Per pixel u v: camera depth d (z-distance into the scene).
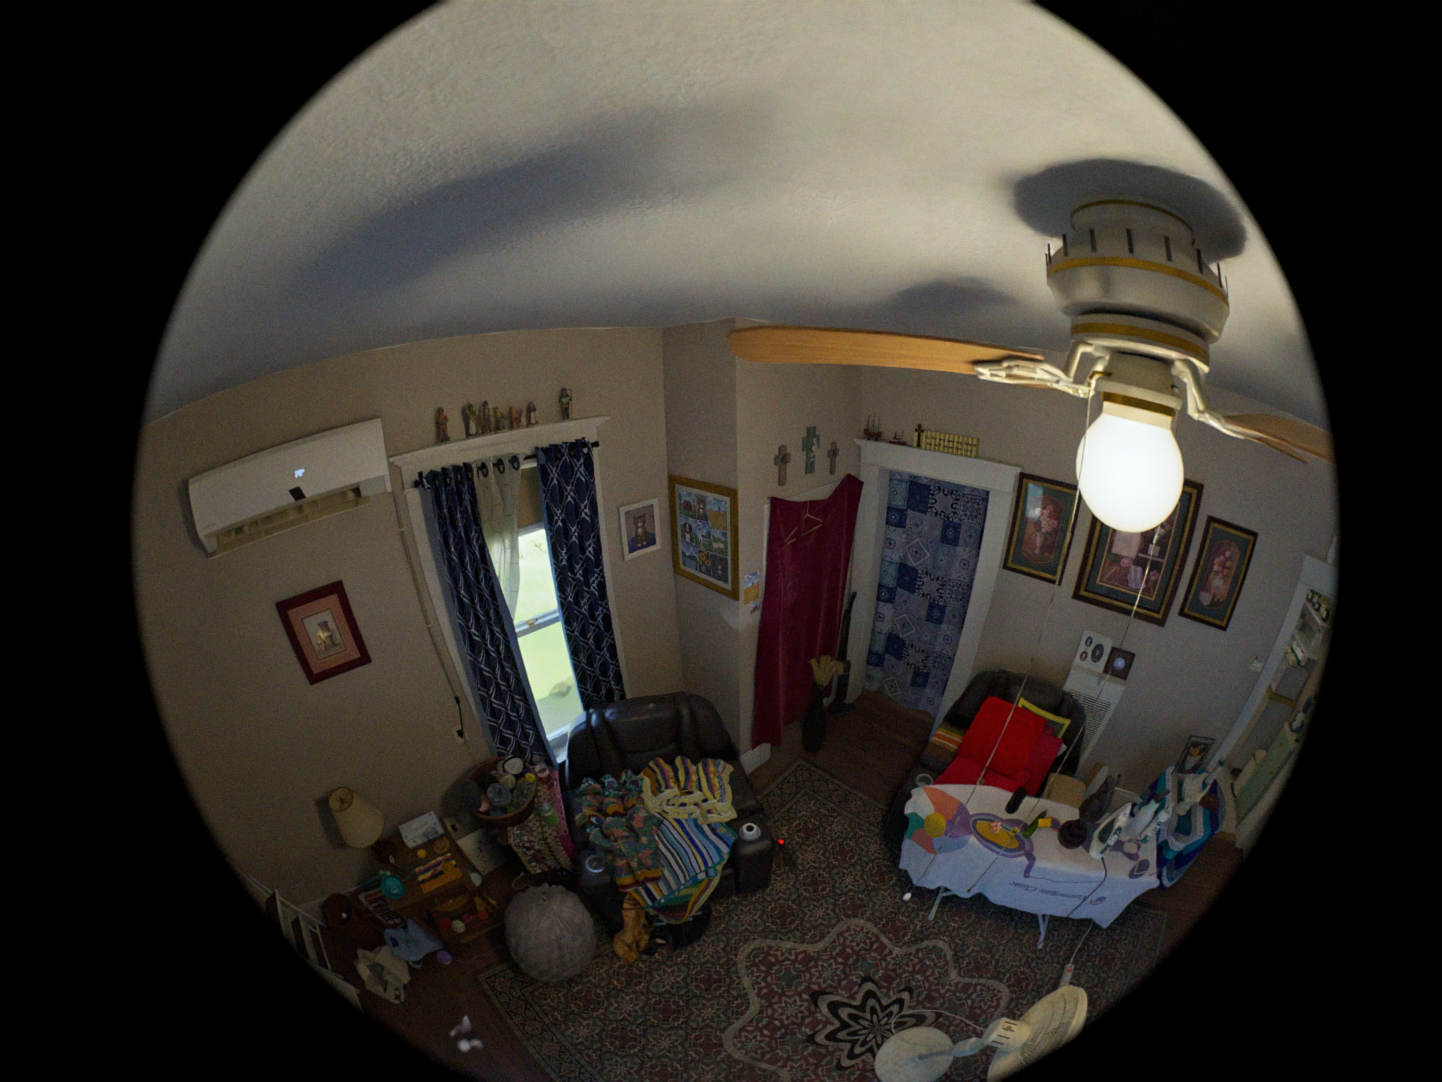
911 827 1.652
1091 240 0.280
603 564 2.129
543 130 0.263
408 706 1.598
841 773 2.846
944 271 0.803
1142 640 1.772
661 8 0.126
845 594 3.281
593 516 2.092
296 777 1.099
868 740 3.137
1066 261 0.328
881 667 3.547
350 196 0.237
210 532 0.703
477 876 1.714
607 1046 0.965
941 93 0.200
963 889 1.434
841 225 0.598
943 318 1.493
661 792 1.880
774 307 1.568
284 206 0.175
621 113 0.261
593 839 1.612
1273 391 0.651
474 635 1.709
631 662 2.609
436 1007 0.869
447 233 0.451
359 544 1.348
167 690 0.537
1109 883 0.953
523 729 2.032
